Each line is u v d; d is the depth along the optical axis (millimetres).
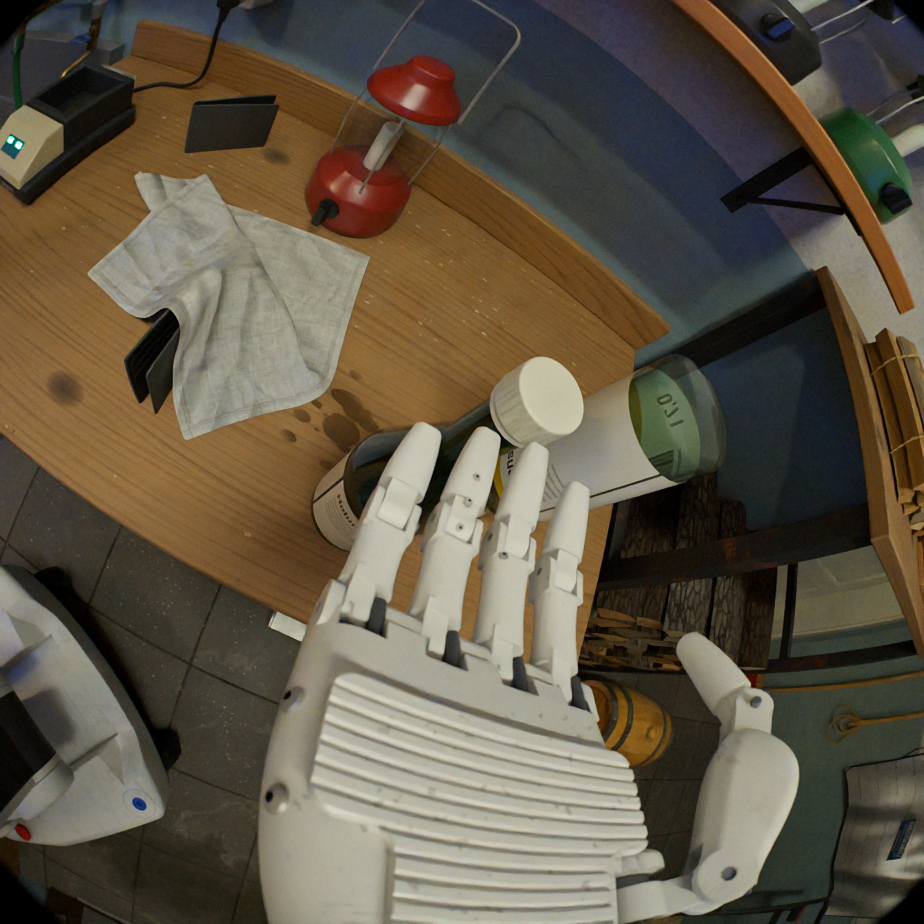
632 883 60
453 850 53
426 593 119
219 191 404
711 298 575
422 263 517
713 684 109
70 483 274
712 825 68
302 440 393
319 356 419
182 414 338
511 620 126
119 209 336
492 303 555
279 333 384
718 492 971
